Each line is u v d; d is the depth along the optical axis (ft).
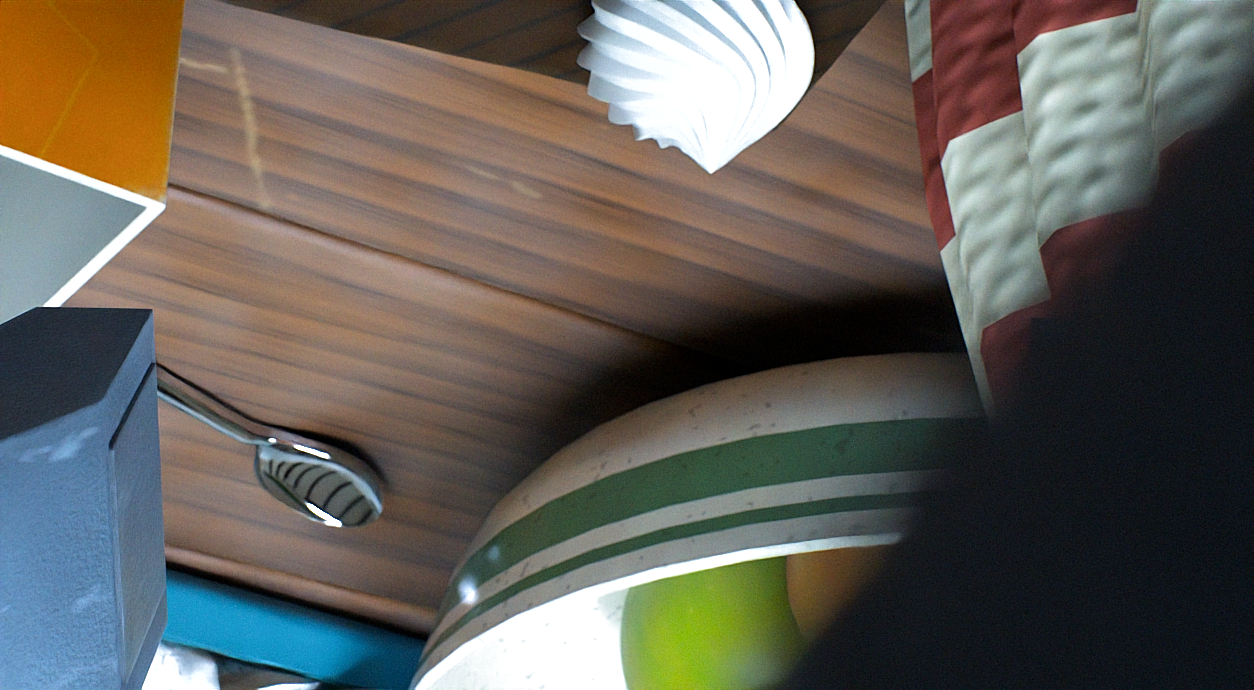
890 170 1.643
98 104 1.329
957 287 1.239
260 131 1.619
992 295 1.136
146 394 0.578
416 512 2.100
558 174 1.655
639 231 1.714
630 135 1.614
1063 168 1.071
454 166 1.649
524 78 1.563
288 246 1.739
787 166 1.641
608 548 1.629
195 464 2.031
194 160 1.649
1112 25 1.083
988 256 1.141
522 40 1.305
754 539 1.563
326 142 1.628
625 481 1.670
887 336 1.831
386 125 1.610
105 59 1.345
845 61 1.540
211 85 1.576
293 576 2.238
